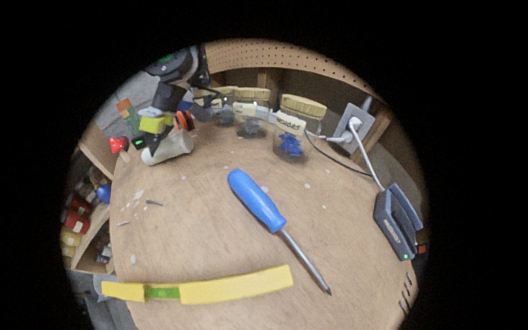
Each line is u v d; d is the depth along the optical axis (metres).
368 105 0.082
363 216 0.147
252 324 0.097
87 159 0.199
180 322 0.094
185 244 0.132
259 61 0.139
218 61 0.184
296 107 0.100
